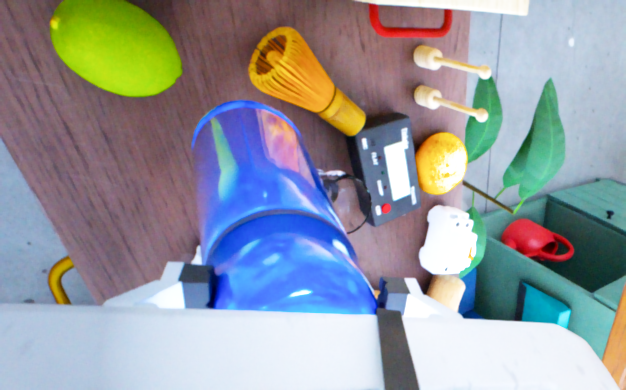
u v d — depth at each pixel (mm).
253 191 169
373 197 466
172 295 129
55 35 215
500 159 1663
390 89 434
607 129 2061
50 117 254
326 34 358
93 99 266
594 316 1376
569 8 1470
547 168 696
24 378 76
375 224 488
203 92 315
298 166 200
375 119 433
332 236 171
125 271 339
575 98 1772
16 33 222
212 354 100
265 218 159
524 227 1782
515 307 1607
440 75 467
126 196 312
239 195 167
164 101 299
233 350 103
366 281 170
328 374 109
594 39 1650
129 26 228
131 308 102
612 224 1752
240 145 194
